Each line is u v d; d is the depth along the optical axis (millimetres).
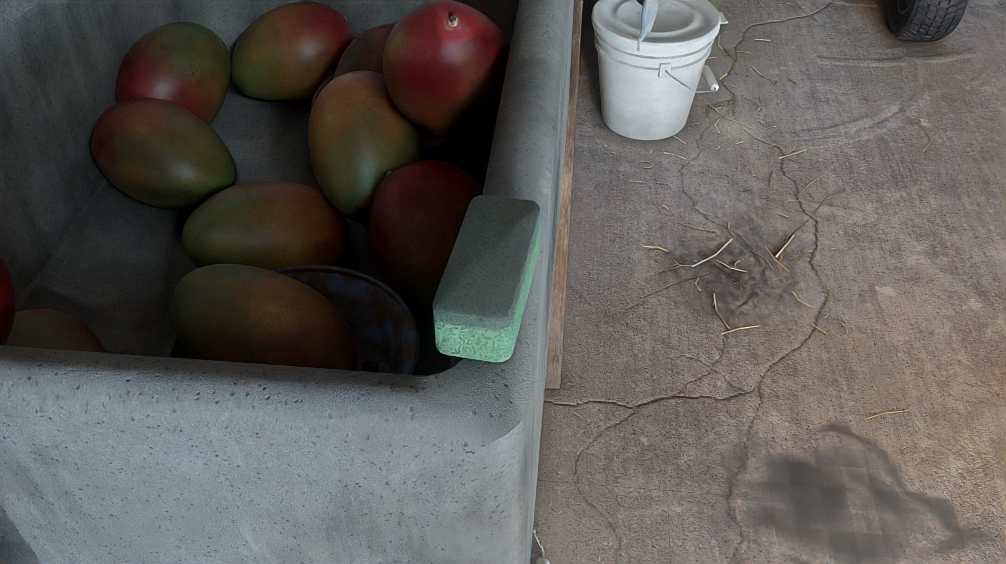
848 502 1401
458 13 712
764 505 1397
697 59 1996
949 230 1879
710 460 1461
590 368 1608
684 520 1380
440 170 731
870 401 1547
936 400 1548
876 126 2166
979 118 2188
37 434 455
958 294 1739
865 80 2322
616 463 1458
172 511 493
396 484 453
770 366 1608
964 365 1605
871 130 2154
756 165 2054
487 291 438
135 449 455
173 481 472
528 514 558
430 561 502
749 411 1534
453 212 718
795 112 2215
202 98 954
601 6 2047
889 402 1545
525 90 634
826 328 1675
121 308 803
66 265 846
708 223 1903
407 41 712
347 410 430
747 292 1748
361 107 769
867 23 2549
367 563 510
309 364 637
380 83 792
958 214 1918
